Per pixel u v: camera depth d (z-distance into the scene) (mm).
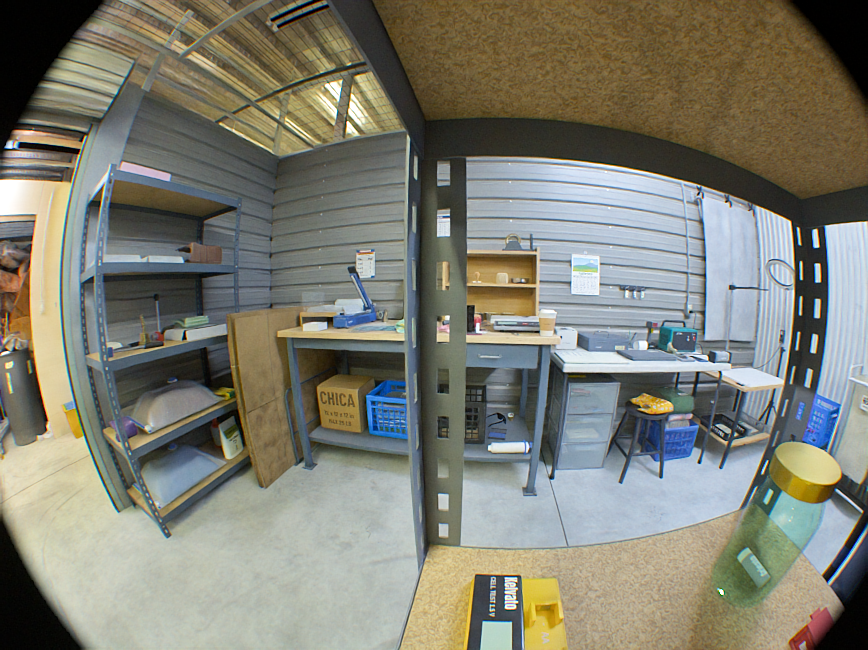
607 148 163
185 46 779
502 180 1899
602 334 1879
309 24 1199
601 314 1934
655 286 1835
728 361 1267
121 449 649
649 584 146
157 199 904
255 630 485
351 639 567
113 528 541
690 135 131
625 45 74
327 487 1443
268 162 1957
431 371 209
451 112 165
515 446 1521
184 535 784
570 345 1758
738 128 95
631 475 1463
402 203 2026
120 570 362
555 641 112
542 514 1252
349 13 54
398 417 1718
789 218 134
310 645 502
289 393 1621
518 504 1349
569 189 1825
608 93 119
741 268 1588
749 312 1639
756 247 1531
